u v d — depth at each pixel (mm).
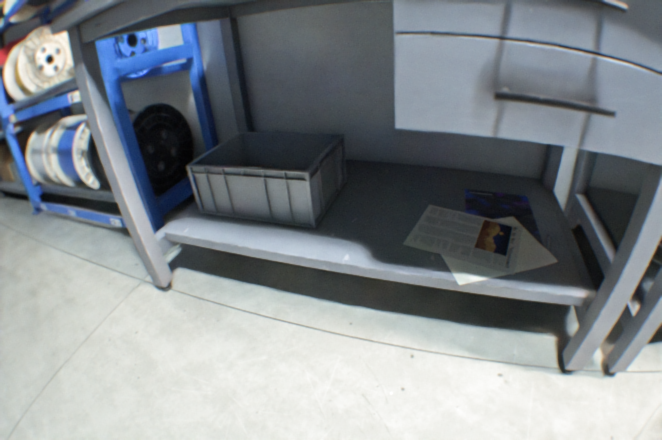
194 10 896
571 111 374
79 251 1227
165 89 1421
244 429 625
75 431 574
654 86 300
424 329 824
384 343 804
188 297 977
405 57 417
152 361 774
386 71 1094
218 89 1339
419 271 734
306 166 1134
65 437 552
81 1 1253
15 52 1150
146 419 632
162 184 1330
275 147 1131
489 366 707
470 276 704
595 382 607
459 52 389
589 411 551
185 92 1397
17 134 1923
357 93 1173
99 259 1170
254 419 646
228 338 840
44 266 1146
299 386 714
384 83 1121
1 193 1985
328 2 951
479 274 706
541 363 687
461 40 380
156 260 933
